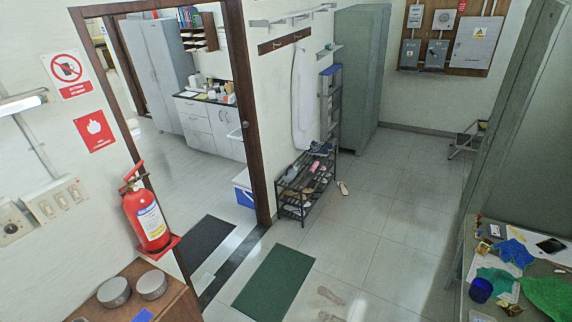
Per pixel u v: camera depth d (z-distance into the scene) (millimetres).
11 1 883
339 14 3041
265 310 2114
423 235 2623
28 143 997
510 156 1576
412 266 2354
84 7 1052
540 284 1333
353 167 3634
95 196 1243
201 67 4101
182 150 4316
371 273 2324
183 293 1310
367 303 2113
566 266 1446
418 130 4272
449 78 3733
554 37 1253
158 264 1649
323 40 2981
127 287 1296
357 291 2199
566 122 1379
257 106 2182
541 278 1396
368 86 3333
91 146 1180
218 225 2900
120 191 1337
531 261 1481
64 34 1019
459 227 2460
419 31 3619
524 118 1456
